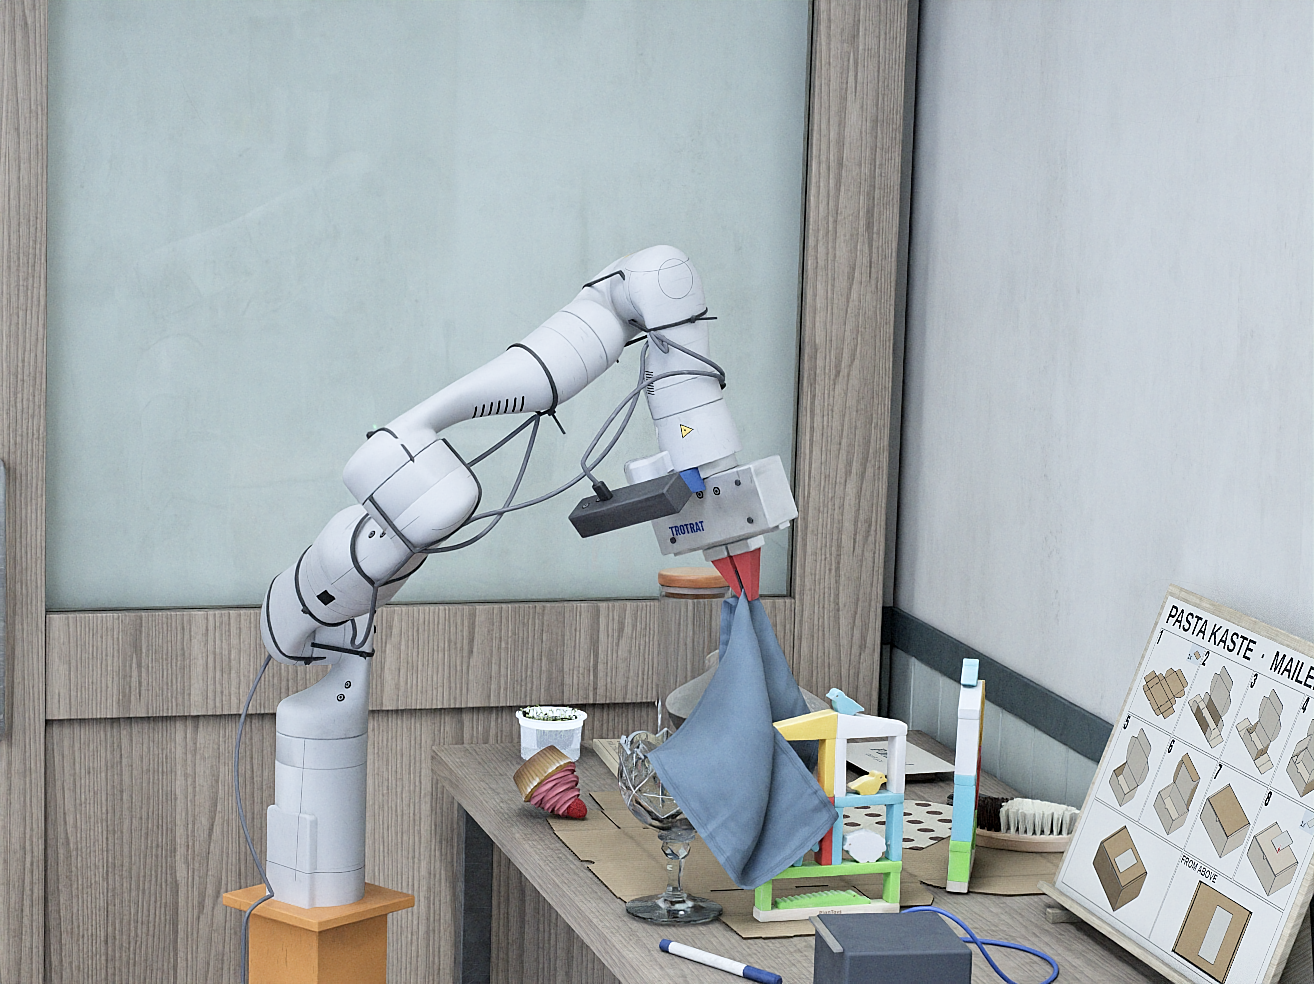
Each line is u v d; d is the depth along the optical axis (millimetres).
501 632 3896
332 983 3372
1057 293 3610
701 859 3364
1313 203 3038
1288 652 2973
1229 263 3205
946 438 3934
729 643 3134
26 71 3651
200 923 3863
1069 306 3579
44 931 3815
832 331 3951
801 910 3156
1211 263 3243
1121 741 3205
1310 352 3046
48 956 3820
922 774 3743
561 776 3493
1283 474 3101
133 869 3832
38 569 3738
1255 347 3154
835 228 3933
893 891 3183
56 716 3768
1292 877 2841
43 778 3775
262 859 3872
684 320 3096
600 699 3942
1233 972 2876
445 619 3875
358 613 3190
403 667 3870
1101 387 3500
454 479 2956
